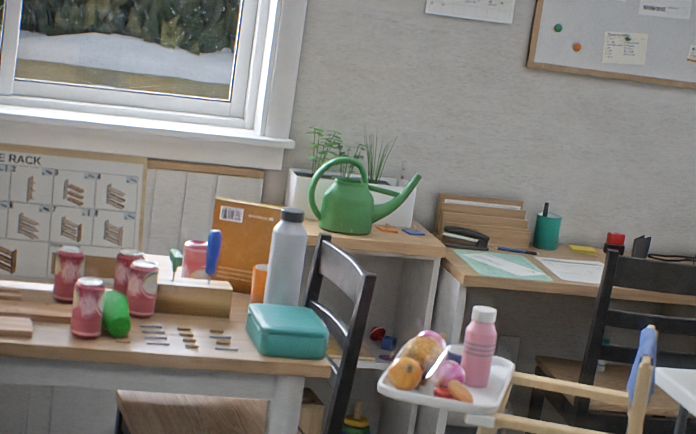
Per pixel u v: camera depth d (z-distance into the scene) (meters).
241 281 4.449
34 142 5.097
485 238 5.327
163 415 4.393
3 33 5.116
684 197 5.661
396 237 5.138
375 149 5.368
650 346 3.862
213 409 4.489
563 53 5.426
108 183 4.293
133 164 4.316
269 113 5.247
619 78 5.484
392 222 5.268
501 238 5.405
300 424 5.323
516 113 5.448
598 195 5.586
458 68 5.365
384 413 5.533
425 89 5.357
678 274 4.927
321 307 4.509
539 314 5.643
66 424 4.905
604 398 4.105
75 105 5.211
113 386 3.898
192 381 3.939
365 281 4.174
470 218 5.400
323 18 5.223
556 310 5.654
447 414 5.364
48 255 4.233
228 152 5.246
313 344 3.960
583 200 5.578
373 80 5.310
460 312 5.045
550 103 5.466
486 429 3.804
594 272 5.264
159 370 3.914
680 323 4.980
